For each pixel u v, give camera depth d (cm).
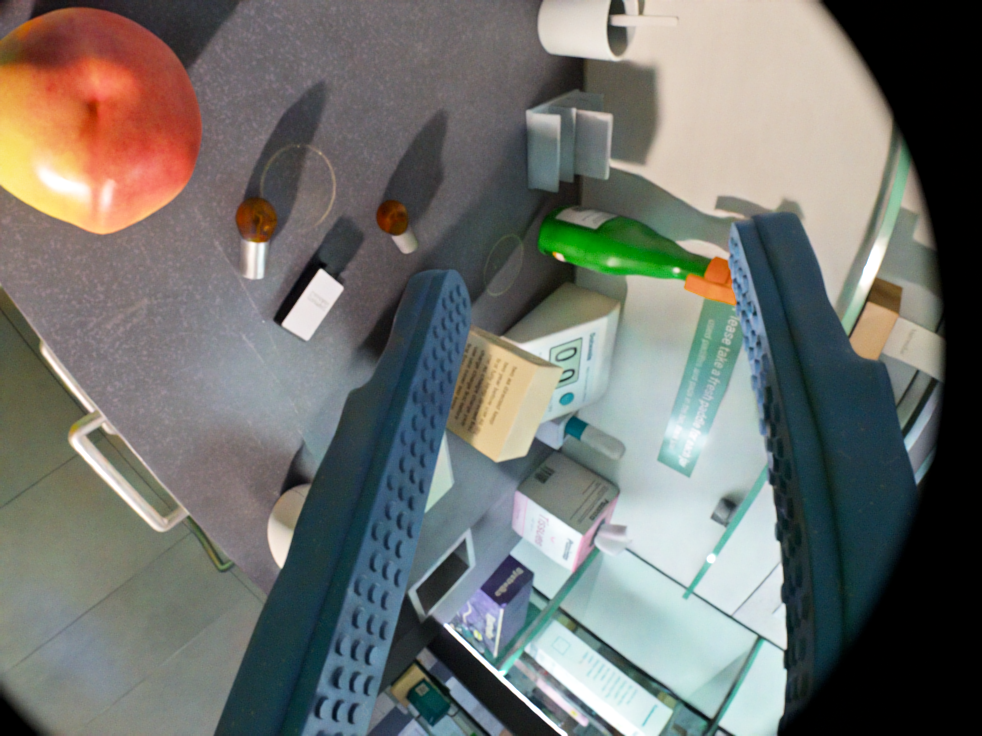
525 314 53.2
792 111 31.9
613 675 73.4
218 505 32.9
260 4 21.8
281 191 27.0
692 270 40.1
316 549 7.1
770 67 31.4
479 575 78.8
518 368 32.0
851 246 33.6
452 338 10.3
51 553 116.2
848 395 5.1
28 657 120.0
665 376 55.9
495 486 67.4
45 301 20.6
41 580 116.4
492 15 32.4
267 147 25.3
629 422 64.9
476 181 38.4
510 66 35.8
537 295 53.4
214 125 22.9
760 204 37.7
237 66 22.4
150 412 26.6
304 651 6.1
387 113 29.8
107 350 23.6
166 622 155.2
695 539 67.2
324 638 6.2
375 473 7.7
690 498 63.5
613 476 74.2
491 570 82.3
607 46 33.1
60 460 109.8
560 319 51.5
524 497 72.7
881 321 27.5
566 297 54.3
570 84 42.1
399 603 7.6
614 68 40.6
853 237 33.1
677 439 59.7
